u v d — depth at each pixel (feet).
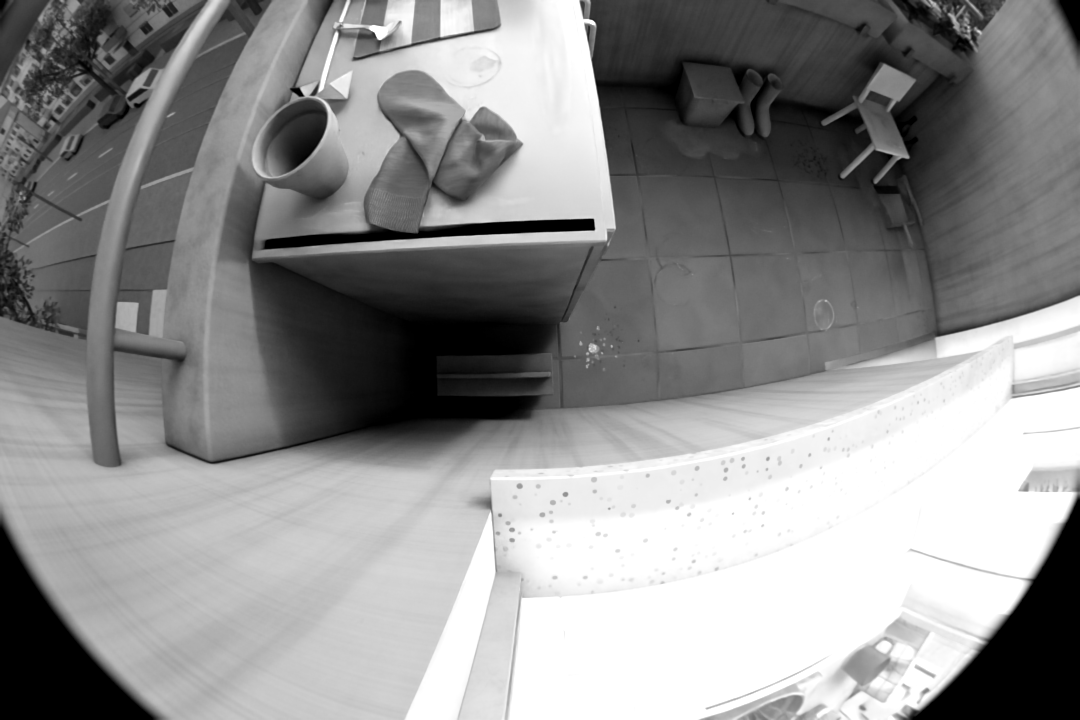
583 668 0.602
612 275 3.957
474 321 3.311
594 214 1.254
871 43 2.891
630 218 4.112
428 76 1.418
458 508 0.907
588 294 3.912
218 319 1.046
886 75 2.951
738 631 0.602
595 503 0.903
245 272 1.226
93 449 0.434
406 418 2.820
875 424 0.898
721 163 4.282
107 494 0.333
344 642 0.275
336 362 1.944
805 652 0.421
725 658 0.533
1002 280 2.163
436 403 3.660
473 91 1.399
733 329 3.772
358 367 2.219
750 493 0.883
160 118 0.774
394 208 1.260
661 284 3.920
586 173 1.293
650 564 0.841
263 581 0.359
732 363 3.680
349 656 0.247
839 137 4.426
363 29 1.527
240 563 0.384
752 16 3.116
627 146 4.346
